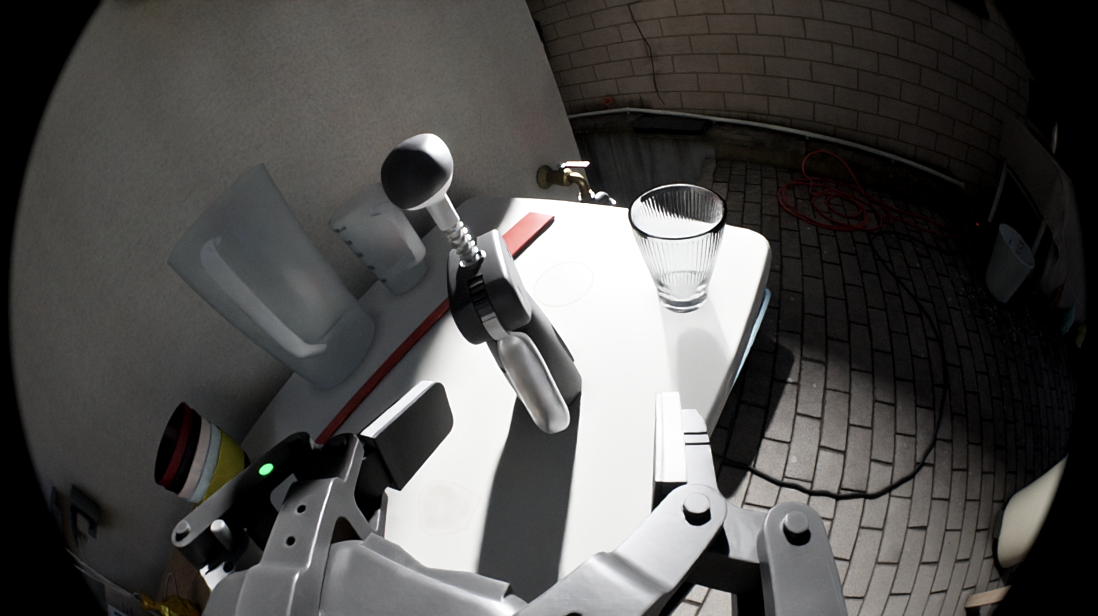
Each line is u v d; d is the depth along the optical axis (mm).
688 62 1627
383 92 406
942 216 836
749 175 1562
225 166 265
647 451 192
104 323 141
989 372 377
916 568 250
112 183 119
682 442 66
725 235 295
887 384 643
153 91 127
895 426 557
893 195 1070
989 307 472
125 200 147
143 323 203
